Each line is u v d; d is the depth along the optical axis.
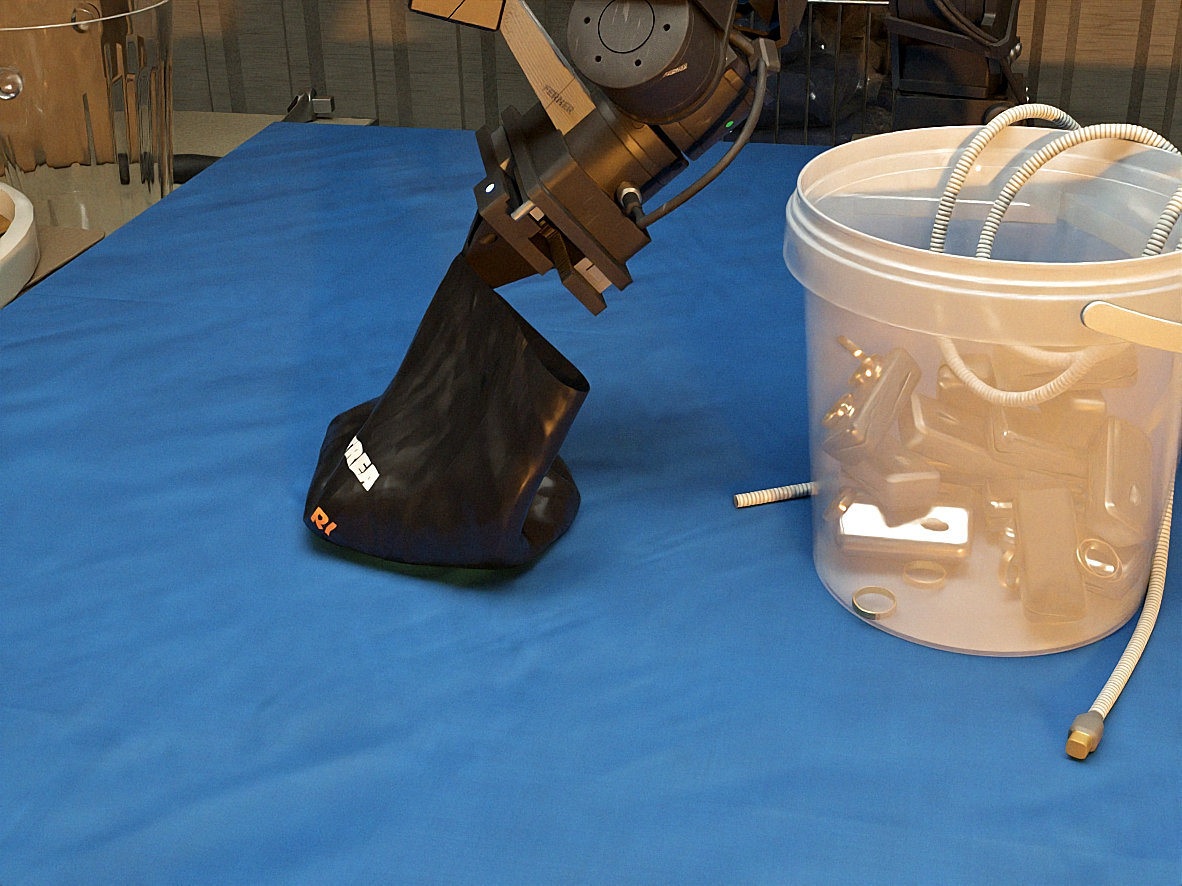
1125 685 0.661
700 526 0.786
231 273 1.114
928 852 0.573
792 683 0.667
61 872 0.574
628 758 0.625
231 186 1.292
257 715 0.655
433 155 1.357
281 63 3.499
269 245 1.164
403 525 0.733
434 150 1.370
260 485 0.833
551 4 3.262
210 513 0.808
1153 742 0.627
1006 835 0.581
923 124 1.193
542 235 0.774
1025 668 0.673
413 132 1.422
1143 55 3.047
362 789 0.612
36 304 1.069
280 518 0.802
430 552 0.732
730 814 0.594
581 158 0.736
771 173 1.292
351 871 0.571
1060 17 3.040
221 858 0.578
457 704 0.659
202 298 1.073
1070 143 0.720
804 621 0.709
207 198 1.265
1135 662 0.667
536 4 3.303
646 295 1.061
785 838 0.582
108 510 0.813
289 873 0.571
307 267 1.121
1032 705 0.650
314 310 1.049
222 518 0.803
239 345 1.000
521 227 0.737
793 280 1.079
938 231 0.741
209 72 3.513
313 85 3.474
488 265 0.763
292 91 3.495
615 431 0.881
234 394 0.935
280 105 3.546
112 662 0.691
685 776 0.614
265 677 0.679
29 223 1.334
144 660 0.692
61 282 1.105
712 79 0.701
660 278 1.088
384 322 1.028
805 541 0.771
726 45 0.704
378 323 1.027
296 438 0.882
